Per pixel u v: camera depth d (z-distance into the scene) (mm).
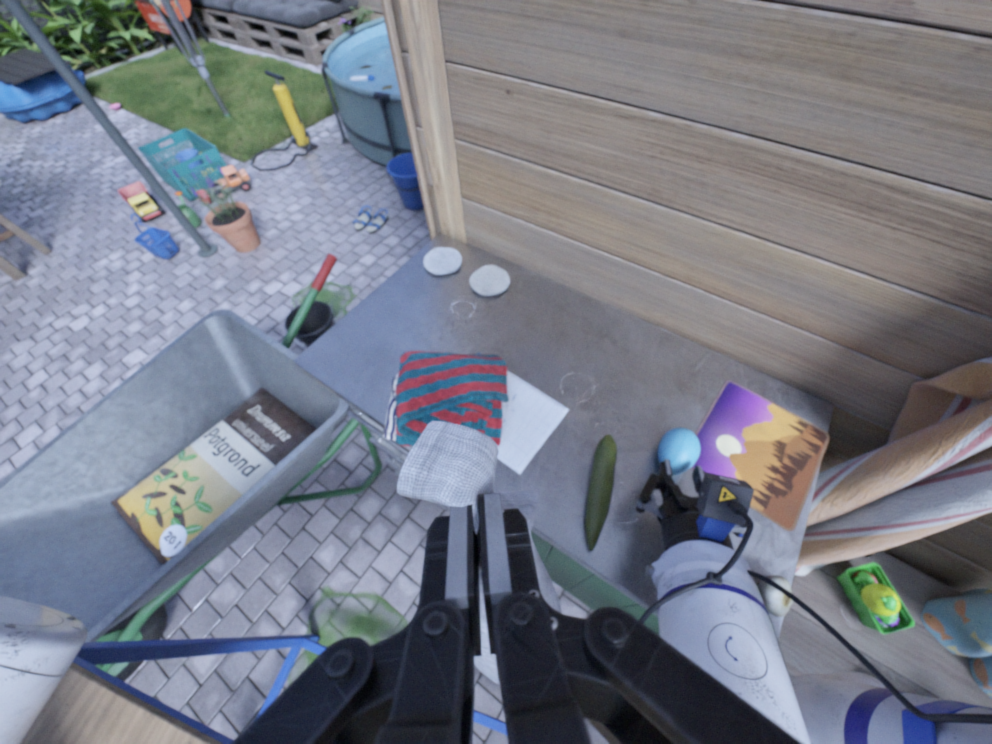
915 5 338
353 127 2691
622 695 71
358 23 4103
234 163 2906
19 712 313
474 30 578
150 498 1064
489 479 132
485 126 687
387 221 2443
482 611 161
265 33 4090
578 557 557
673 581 383
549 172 680
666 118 519
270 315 2026
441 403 630
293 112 2801
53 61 1506
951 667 714
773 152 478
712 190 550
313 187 2684
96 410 1044
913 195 430
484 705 1135
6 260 2171
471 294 852
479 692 1152
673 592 359
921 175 415
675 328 769
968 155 384
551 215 745
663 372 726
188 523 1026
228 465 1121
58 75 3418
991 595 692
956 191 410
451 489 119
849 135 426
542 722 60
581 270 802
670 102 503
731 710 64
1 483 930
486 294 842
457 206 877
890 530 610
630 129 554
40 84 3325
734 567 377
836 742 326
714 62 448
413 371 645
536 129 636
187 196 2600
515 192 755
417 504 1469
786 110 442
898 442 563
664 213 615
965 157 386
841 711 334
